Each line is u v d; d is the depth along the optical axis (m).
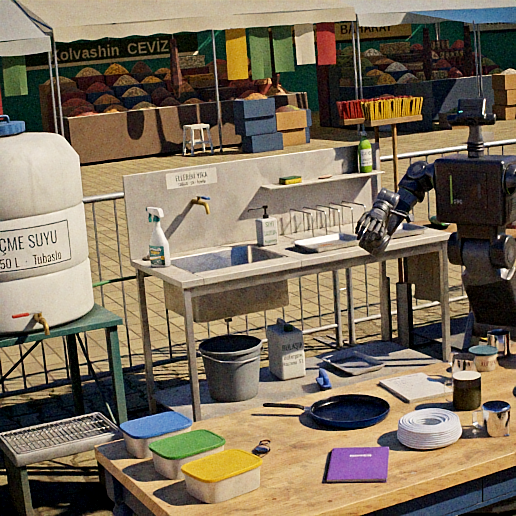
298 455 2.911
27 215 4.407
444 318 5.324
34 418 5.603
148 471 2.869
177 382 6.042
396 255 5.137
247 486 2.691
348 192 5.632
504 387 3.312
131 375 6.220
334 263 4.985
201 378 6.083
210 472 2.665
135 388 5.976
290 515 2.551
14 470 4.362
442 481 2.713
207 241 5.304
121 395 4.727
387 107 5.544
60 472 4.866
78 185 4.642
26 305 4.457
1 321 4.447
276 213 5.456
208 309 4.826
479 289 4.236
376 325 6.892
